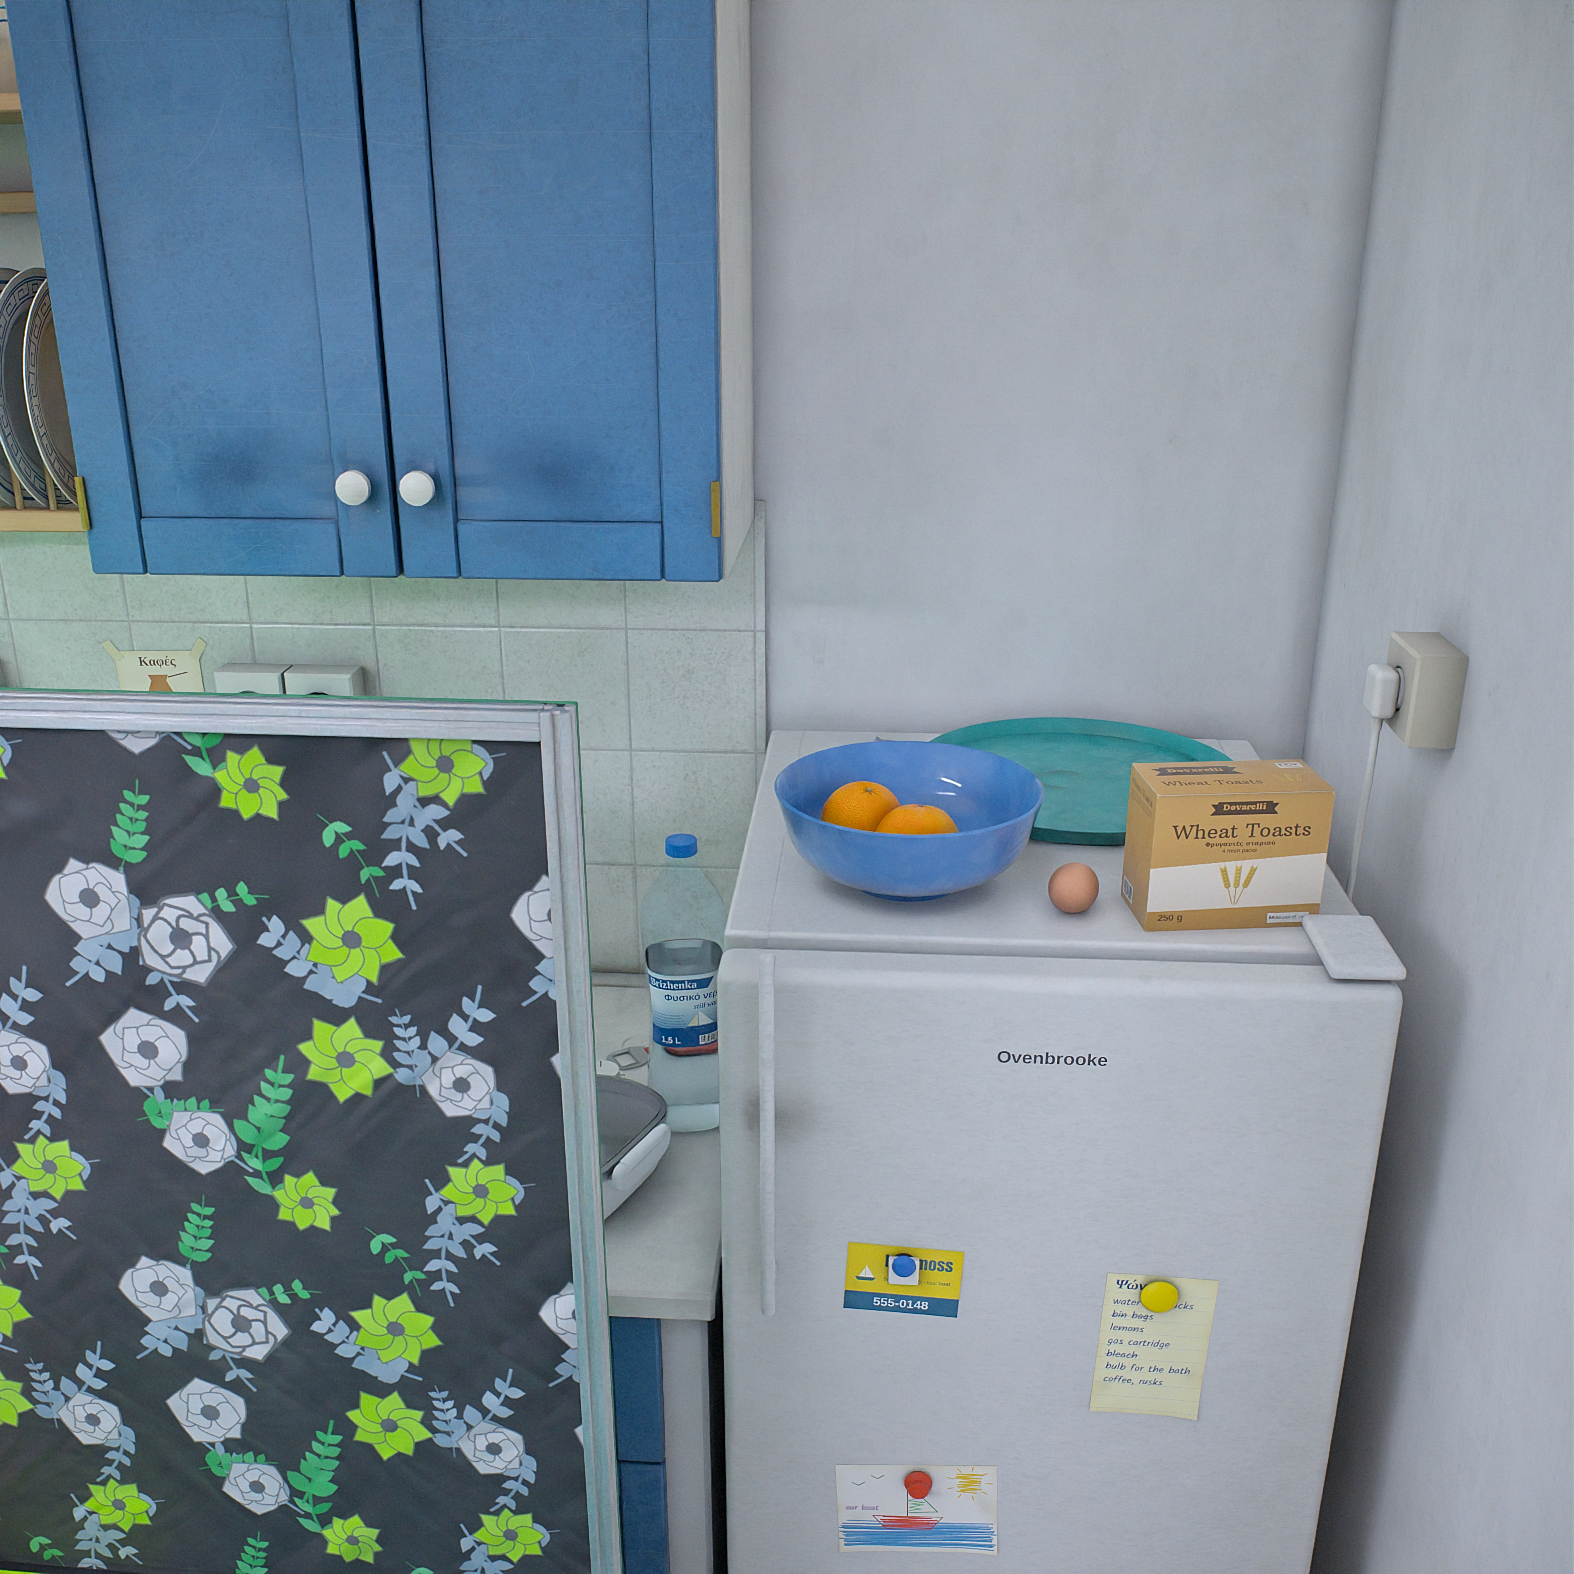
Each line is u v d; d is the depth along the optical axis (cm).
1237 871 130.8
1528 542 119.0
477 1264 117.9
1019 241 164.8
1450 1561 129.4
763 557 178.0
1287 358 167.0
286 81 134.2
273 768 104.7
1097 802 159.4
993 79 159.4
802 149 163.1
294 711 101.0
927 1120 130.3
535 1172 114.4
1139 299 166.0
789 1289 137.5
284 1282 120.2
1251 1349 136.2
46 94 135.3
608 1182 147.5
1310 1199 130.3
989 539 176.3
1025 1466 142.7
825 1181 133.2
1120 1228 132.7
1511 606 122.0
